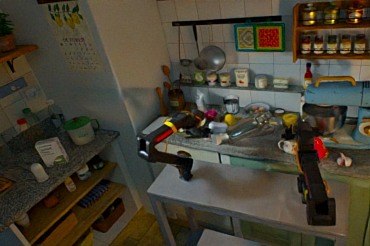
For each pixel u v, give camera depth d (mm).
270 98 1910
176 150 1892
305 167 1170
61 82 2032
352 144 1476
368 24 1420
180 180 1597
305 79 1749
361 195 1448
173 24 2007
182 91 2127
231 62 1975
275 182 1474
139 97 1958
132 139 2031
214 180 1554
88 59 1770
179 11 1942
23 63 2044
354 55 1538
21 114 2076
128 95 1866
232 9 1775
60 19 1688
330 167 1413
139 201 2415
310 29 1549
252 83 1989
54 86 2096
